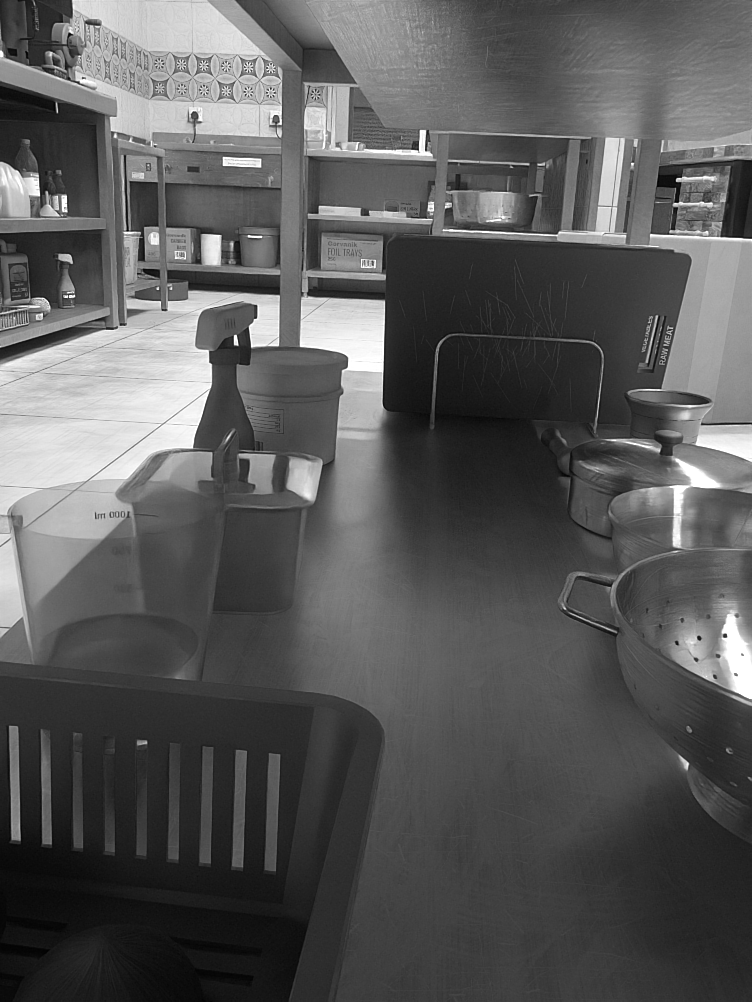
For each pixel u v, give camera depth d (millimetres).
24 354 3286
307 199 5676
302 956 276
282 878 435
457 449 1335
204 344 948
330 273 5804
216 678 657
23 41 3166
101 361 3218
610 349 1427
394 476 1183
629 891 467
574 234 2768
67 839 444
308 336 4096
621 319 1395
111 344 3607
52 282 4014
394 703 635
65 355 3306
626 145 2990
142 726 428
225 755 426
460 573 872
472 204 3244
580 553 939
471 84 996
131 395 2678
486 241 1346
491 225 3266
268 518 1001
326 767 419
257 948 417
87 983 325
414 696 645
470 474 1208
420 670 683
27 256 3987
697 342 2545
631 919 448
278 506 1042
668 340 1411
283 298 1884
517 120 1338
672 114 1179
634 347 1422
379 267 5911
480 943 429
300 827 429
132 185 5769
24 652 682
